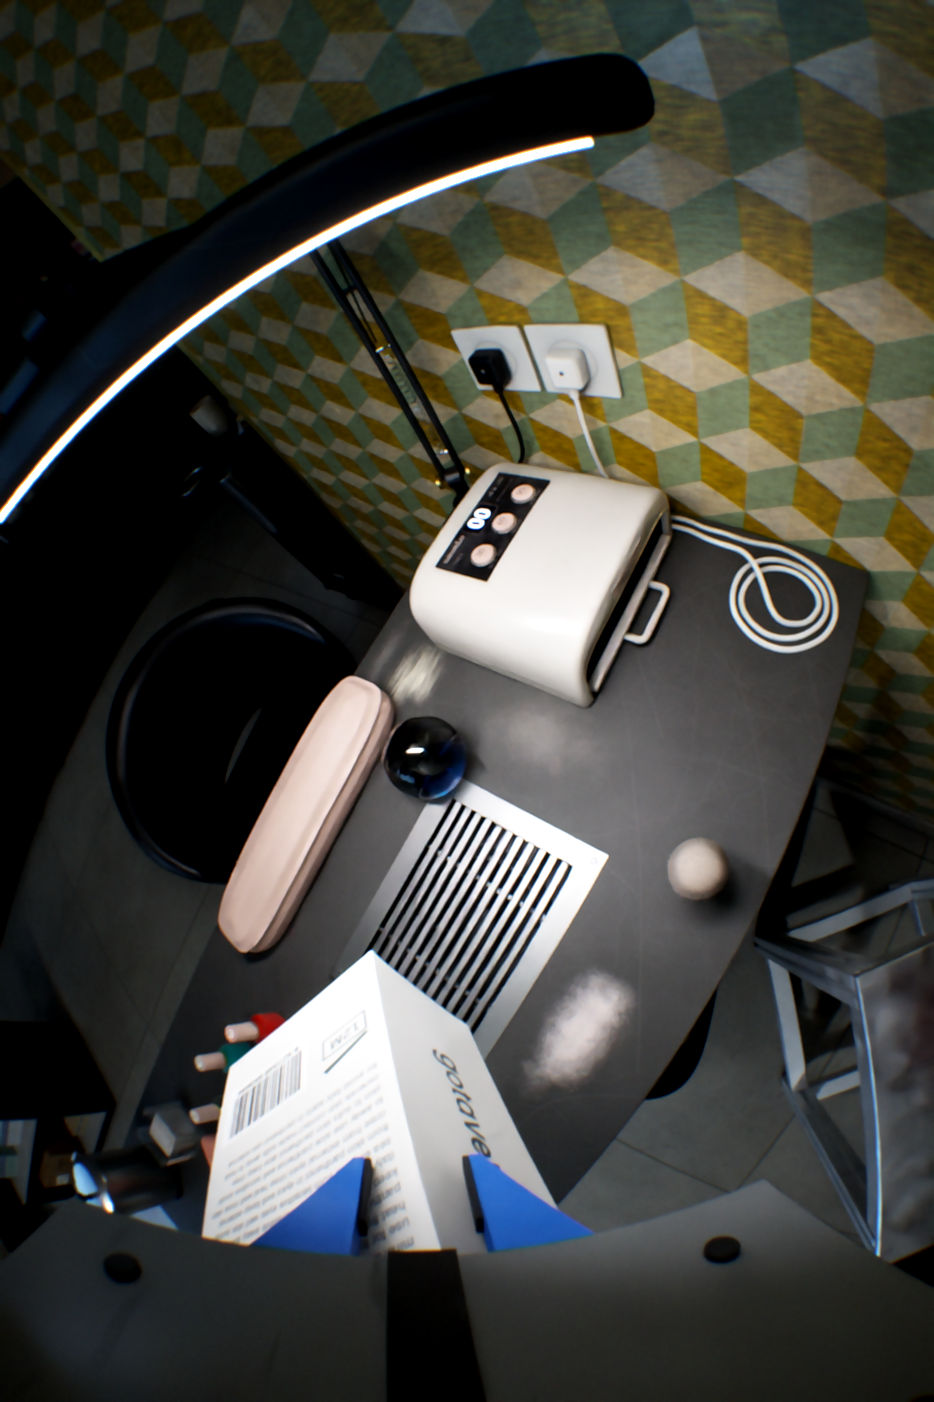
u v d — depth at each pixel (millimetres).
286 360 590
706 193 190
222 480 955
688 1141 803
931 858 830
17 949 1952
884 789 824
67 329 87
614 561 403
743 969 925
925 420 242
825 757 873
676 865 327
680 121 144
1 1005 1888
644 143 171
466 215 286
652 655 471
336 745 496
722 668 441
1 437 72
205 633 854
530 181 235
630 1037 353
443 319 420
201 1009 505
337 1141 122
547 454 562
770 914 948
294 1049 189
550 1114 346
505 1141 148
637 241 254
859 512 369
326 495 1007
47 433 76
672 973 362
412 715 545
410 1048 167
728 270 240
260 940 467
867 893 873
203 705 933
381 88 170
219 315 525
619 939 389
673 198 205
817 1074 760
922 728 579
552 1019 381
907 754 664
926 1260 281
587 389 422
